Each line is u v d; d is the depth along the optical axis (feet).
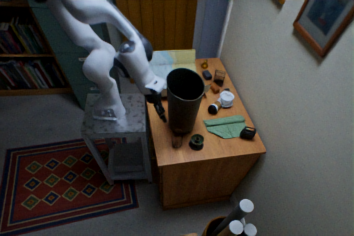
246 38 4.139
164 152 3.694
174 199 5.319
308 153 2.986
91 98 4.460
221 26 7.775
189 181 4.502
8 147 6.547
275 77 3.448
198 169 4.074
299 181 3.250
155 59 4.746
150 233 5.533
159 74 4.807
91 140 4.237
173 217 5.808
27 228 5.344
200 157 3.700
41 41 6.338
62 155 6.539
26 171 6.160
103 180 6.206
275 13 3.267
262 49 3.687
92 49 3.214
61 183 6.050
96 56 3.132
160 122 4.056
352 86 2.274
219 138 3.965
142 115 4.321
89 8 2.261
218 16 7.459
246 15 4.041
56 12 2.691
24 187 5.901
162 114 2.880
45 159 6.418
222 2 7.115
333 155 2.600
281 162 3.617
